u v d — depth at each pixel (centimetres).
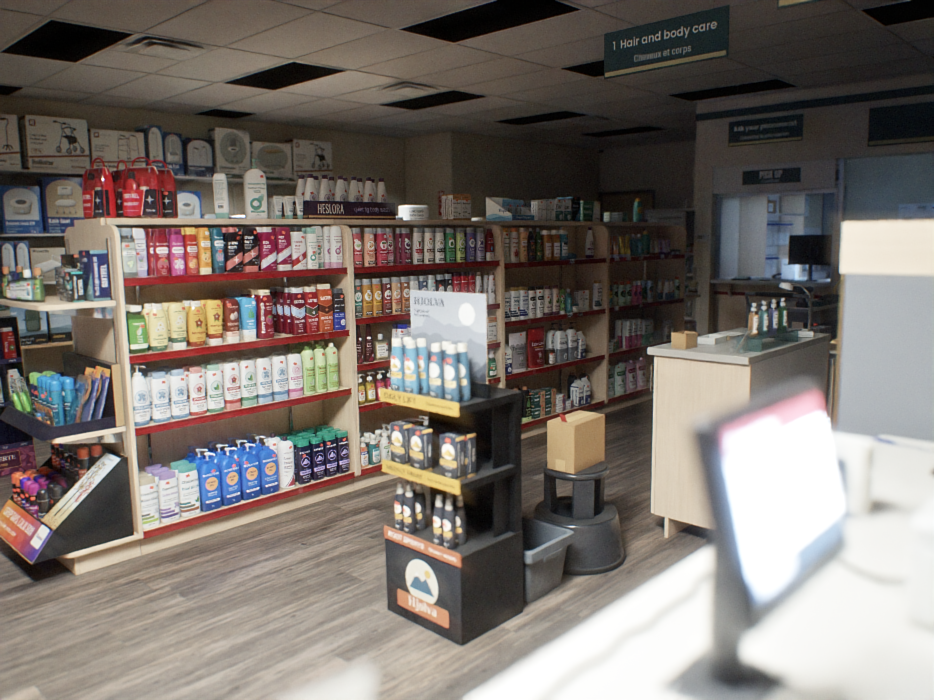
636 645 92.6
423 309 283.0
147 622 285.3
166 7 467.7
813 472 80.9
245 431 408.3
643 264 683.1
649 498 413.9
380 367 472.6
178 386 351.1
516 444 278.8
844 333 195.4
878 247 187.6
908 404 186.7
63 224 743.4
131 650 265.5
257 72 653.6
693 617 99.1
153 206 347.4
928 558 93.0
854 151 735.6
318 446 411.7
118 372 328.7
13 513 345.2
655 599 104.3
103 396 327.8
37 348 769.5
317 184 426.2
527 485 438.9
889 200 1142.6
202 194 882.9
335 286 422.0
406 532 283.1
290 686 243.3
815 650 90.5
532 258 528.5
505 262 508.6
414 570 279.5
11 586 316.0
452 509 267.9
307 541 361.5
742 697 80.4
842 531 84.1
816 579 77.8
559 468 327.0
